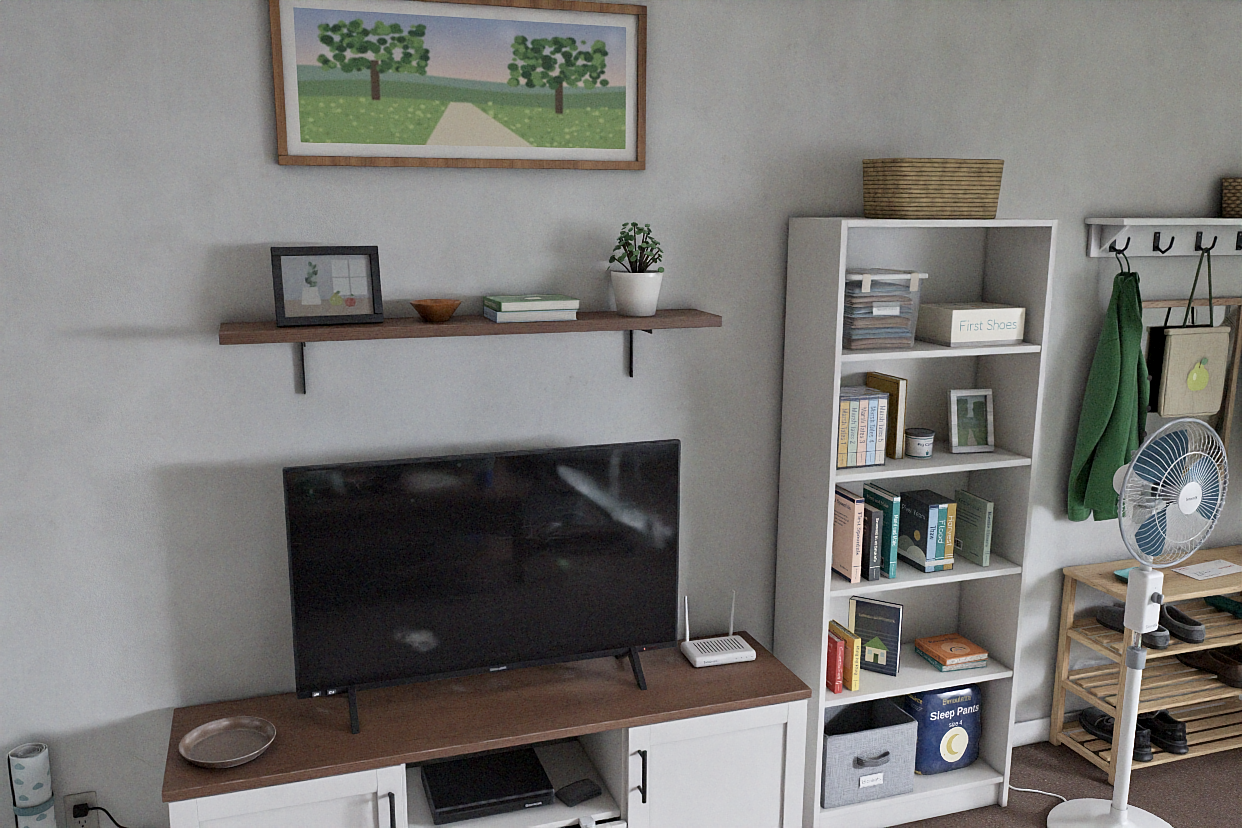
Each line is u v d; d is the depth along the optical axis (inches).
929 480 126.92
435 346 105.52
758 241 114.63
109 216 93.90
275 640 106.07
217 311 98.33
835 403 108.24
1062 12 121.33
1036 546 135.40
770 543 122.52
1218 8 128.25
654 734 102.80
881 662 121.88
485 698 105.31
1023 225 111.42
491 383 108.10
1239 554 142.11
